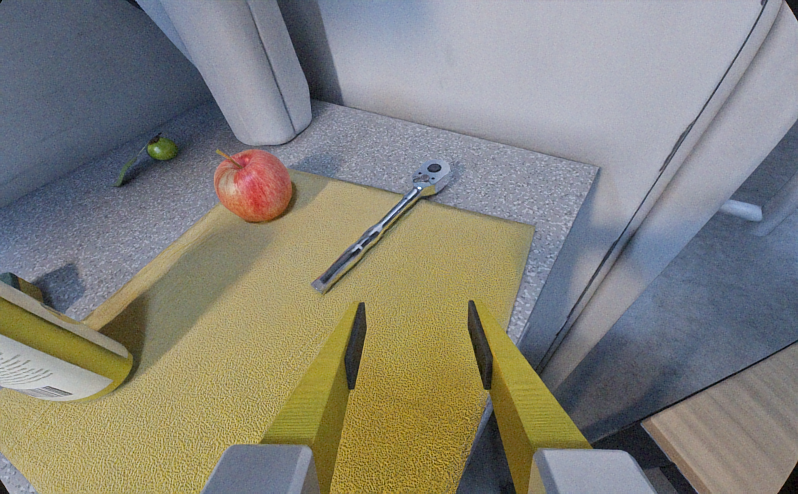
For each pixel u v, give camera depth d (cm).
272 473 5.8
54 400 22.9
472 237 30.3
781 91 25.7
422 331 24.9
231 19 34.4
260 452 6.2
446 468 19.1
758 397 23.4
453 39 37.3
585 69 32.1
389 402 21.8
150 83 51.7
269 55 39.2
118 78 48.4
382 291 27.7
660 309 115.9
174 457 21.2
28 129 43.0
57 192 44.3
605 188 39.2
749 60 26.4
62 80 43.8
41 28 40.5
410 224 32.3
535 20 31.7
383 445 20.2
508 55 35.2
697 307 114.9
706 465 21.3
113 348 23.6
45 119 43.9
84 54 44.6
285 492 5.5
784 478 20.1
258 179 30.3
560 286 55.6
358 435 20.8
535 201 32.7
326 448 7.6
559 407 7.3
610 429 94.6
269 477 5.7
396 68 44.3
